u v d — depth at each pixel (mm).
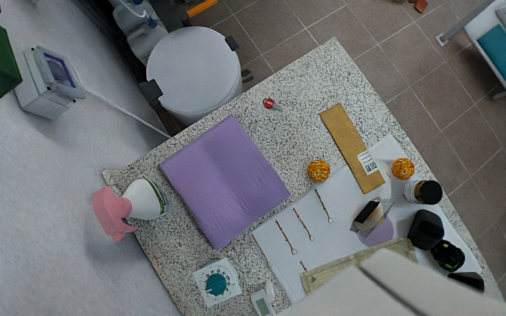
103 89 875
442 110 1551
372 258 142
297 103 628
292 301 559
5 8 494
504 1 1461
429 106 1555
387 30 1633
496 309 63
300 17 1646
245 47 1615
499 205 1459
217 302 536
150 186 533
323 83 636
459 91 1571
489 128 1533
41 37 615
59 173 413
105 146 643
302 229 583
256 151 580
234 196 569
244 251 577
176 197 595
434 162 1503
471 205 1462
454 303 78
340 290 128
